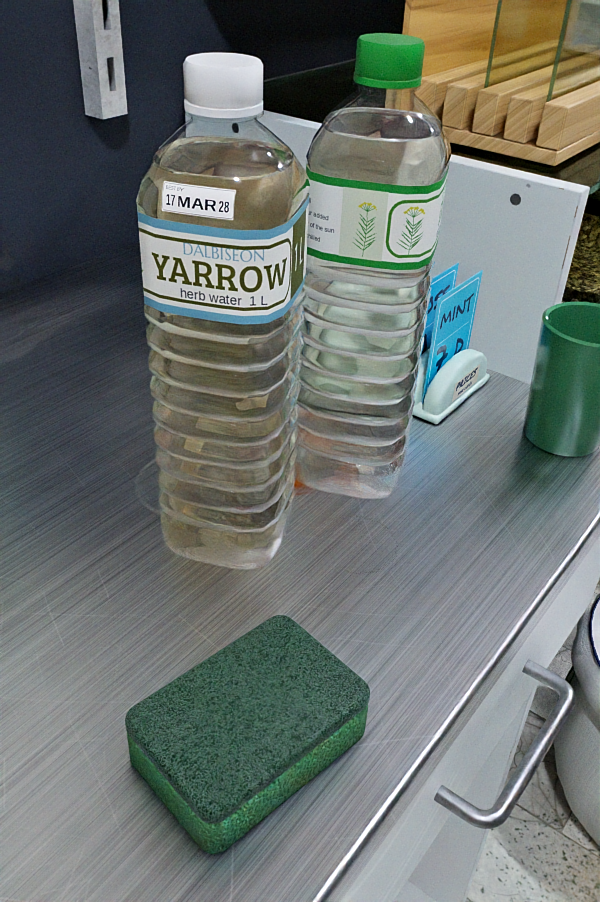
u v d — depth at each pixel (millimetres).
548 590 467
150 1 764
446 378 594
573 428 556
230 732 345
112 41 719
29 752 370
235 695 361
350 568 474
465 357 609
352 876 345
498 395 636
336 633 434
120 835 340
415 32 692
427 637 434
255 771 331
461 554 487
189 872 329
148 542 485
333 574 469
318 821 348
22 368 642
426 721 391
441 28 723
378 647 427
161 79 811
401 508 520
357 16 1020
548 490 540
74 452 555
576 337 578
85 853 334
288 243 361
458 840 970
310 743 344
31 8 673
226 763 333
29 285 764
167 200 345
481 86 713
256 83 339
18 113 701
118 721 385
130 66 775
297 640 387
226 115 338
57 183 760
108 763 367
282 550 484
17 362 649
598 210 1185
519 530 507
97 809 349
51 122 730
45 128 727
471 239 707
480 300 729
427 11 695
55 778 360
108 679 404
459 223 707
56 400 607
